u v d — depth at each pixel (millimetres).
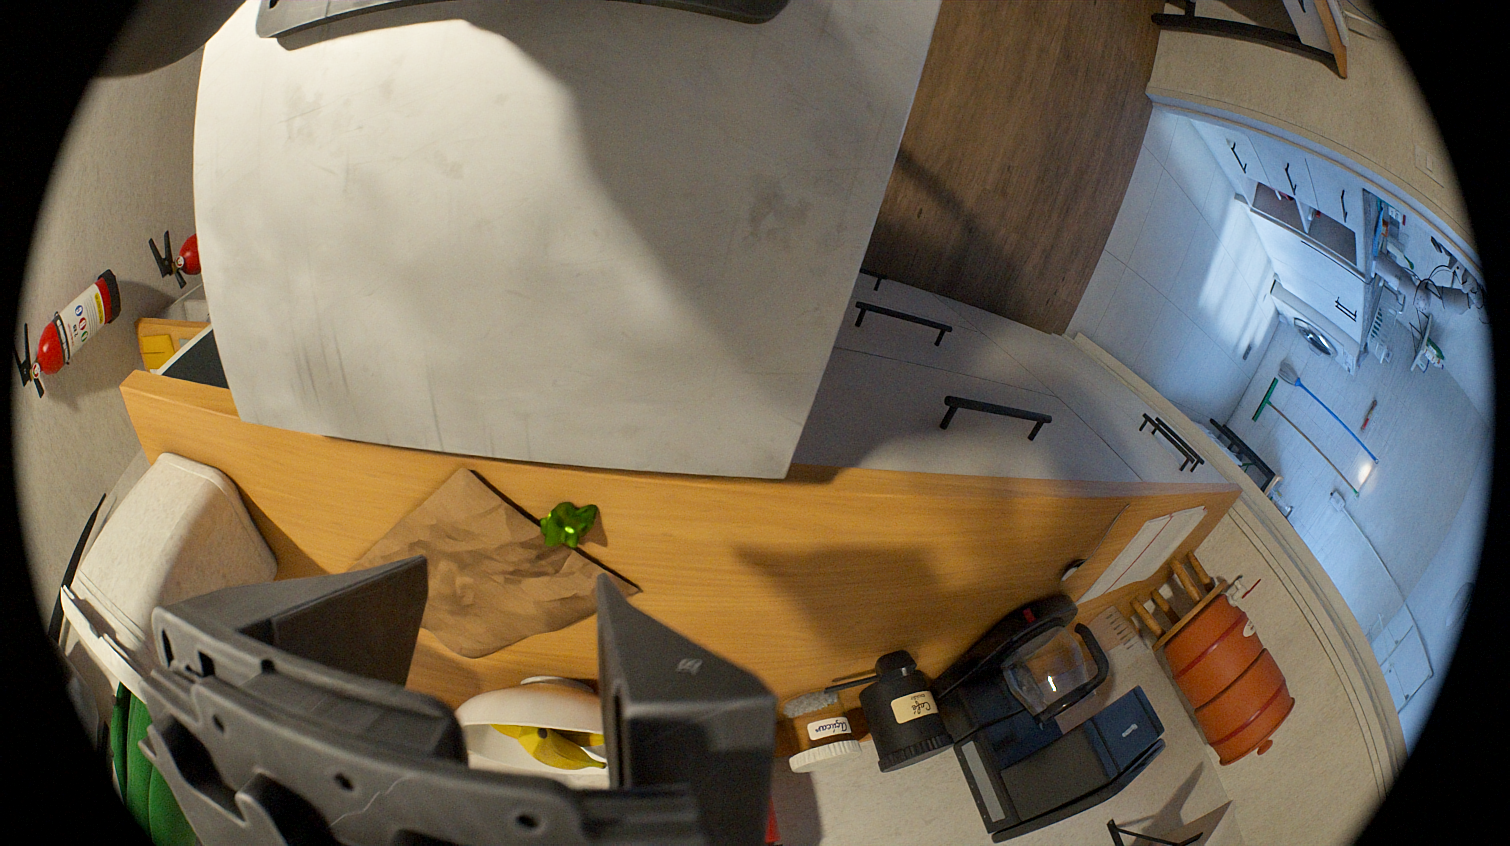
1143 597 835
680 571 317
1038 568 462
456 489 227
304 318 124
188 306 509
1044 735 490
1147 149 1022
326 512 227
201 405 155
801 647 433
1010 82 889
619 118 120
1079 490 399
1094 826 433
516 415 174
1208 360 1777
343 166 100
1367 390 979
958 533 362
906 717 501
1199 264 1357
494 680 394
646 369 174
